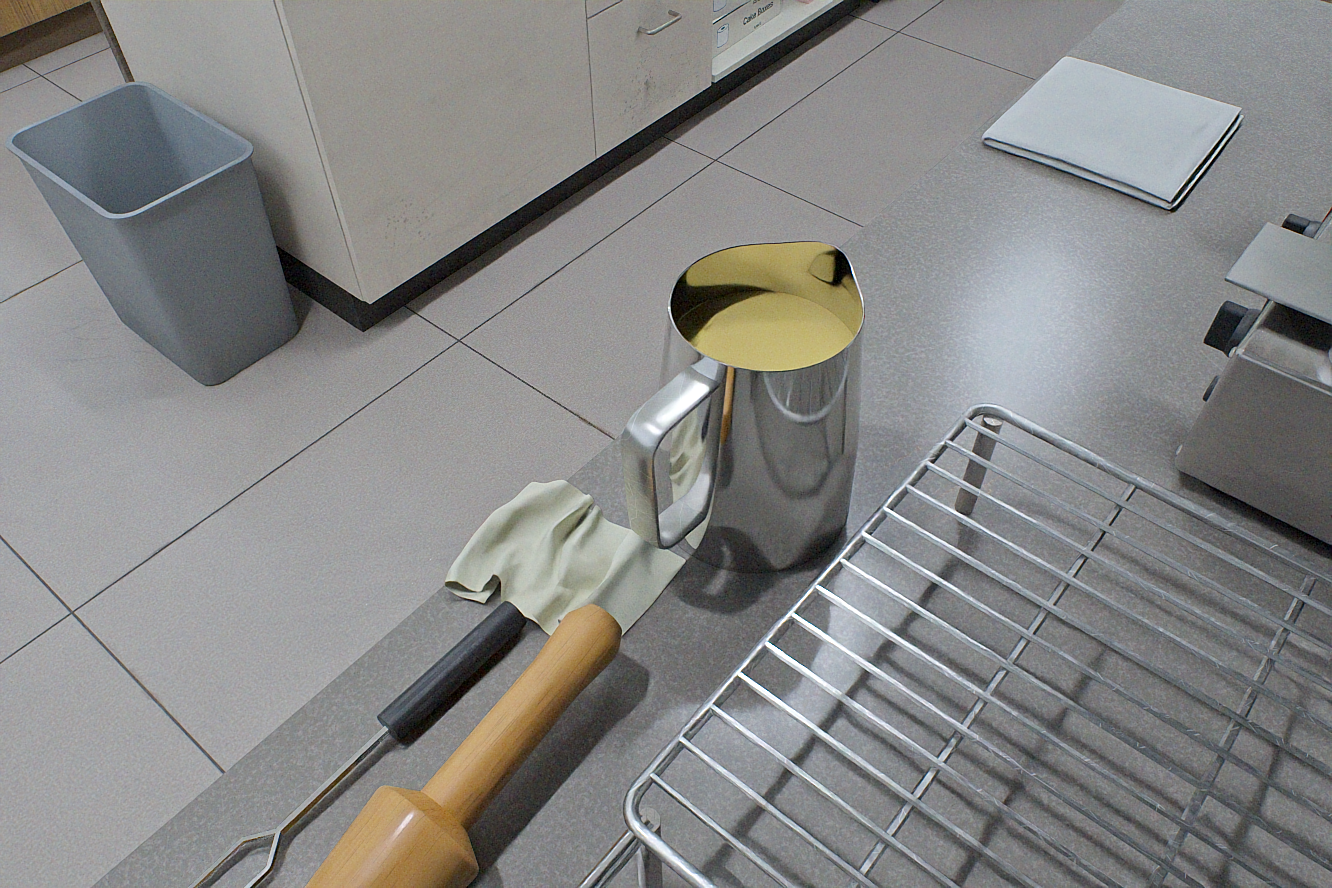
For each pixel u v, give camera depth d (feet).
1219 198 2.440
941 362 2.078
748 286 1.693
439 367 6.368
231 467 5.841
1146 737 1.539
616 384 6.255
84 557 5.434
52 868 4.361
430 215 6.289
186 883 1.411
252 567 5.381
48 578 5.347
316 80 5.217
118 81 8.720
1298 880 1.400
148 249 5.432
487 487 5.726
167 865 1.427
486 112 6.236
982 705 1.320
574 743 1.541
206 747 4.717
